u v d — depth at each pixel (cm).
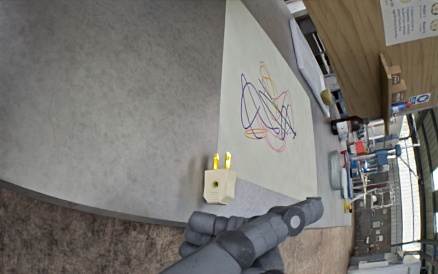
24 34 9.7
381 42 77.7
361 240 1191.3
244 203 26.1
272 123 37.0
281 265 11.0
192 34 23.8
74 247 81.3
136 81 16.9
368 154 121.1
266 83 38.3
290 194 38.7
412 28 65.4
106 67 14.8
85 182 12.3
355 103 124.4
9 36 8.9
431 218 884.5
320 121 74.0
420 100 109.6
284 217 11.6
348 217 116.0
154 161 17.1
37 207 72.4
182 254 15.5
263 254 11.7
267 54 42.0
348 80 105.6
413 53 77.6
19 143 9.3
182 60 21.8
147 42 18.4
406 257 768.2
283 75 47.6
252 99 32.5
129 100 16.1
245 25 36.4
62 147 11.5
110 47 15.2
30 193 9.5
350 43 82.6
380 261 747.5
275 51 46.8
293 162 42.5
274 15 54.3
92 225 91.7
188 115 21.1
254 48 37.3
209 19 27.3
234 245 10.2
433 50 71.4
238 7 35.8
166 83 19.5
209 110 23.9
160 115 18.4
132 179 15.2
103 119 14.1
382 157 114.2
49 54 11.3
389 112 102.4
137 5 17.9
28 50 10.0
